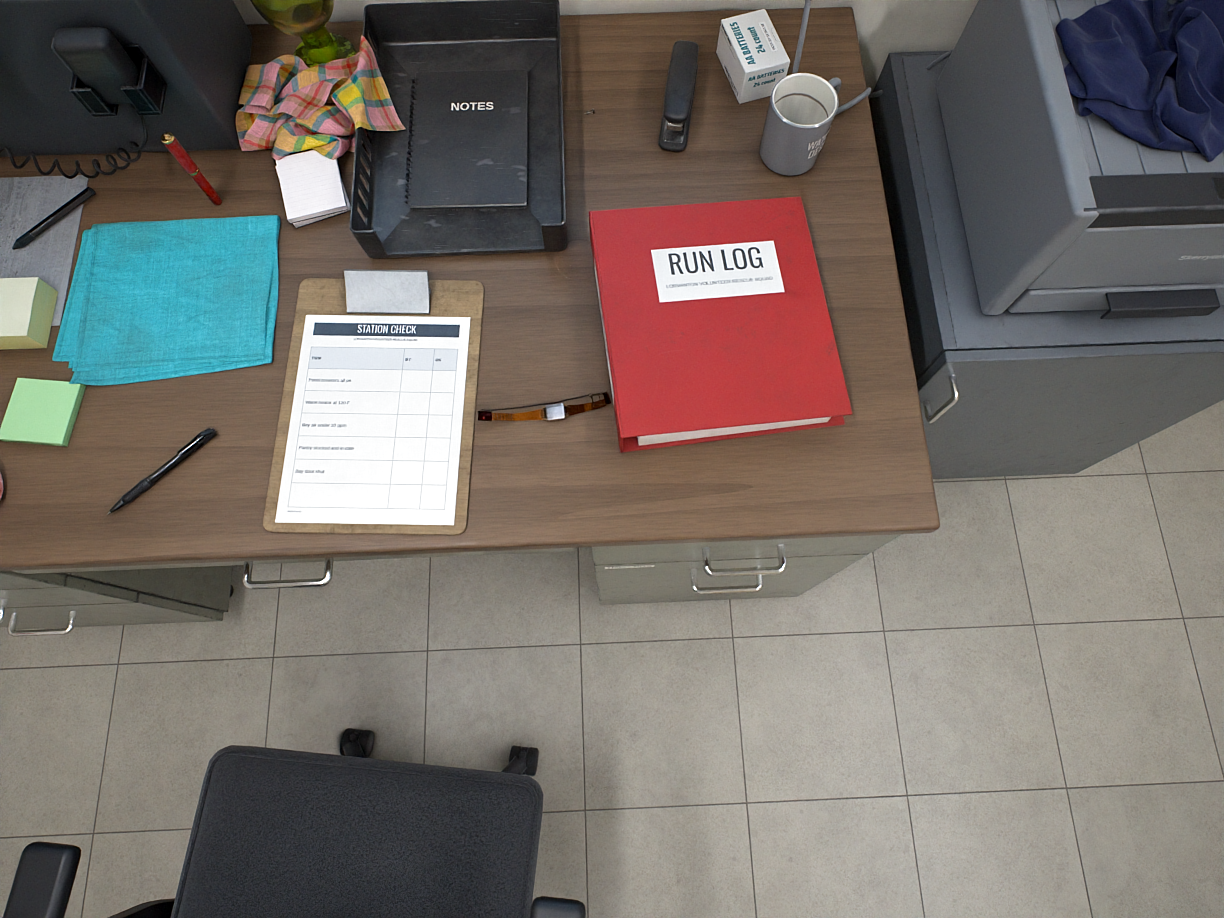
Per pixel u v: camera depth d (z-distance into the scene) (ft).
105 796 4.889
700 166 3.394
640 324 2.974
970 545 5.392
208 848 3.433
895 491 2.958
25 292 3.061
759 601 5.270
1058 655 5.172
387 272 3.111
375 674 5.117
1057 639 5.203
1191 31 2.953
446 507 2.919
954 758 4.977
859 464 2.990
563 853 4.803
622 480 2.966
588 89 3.515
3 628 5.195
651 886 4.751
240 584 5.289
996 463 5.039
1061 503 5.484
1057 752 4.991
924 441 3.020
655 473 2.975
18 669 5.116
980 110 3.415
